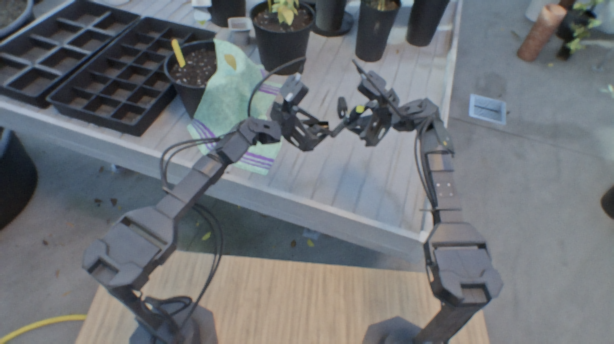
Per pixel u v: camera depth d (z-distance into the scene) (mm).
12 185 1658
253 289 946
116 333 860
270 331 884
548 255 1783
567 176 2113
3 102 1111
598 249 1820
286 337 878
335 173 1070
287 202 967
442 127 675
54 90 1166
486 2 3419
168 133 1135
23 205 1758
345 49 1472
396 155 1128
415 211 1003
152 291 927
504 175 2090
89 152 1139
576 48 2824
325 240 1765
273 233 1772
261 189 965
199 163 635
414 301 951
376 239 962
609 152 2259
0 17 2268
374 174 1076
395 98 804
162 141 1113
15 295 1517
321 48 1467
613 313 1618
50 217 1754
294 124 755
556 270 1735
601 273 1738
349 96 1291
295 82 700
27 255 1629
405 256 980
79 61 1217
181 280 950
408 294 962
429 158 638
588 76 2763
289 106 718
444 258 556
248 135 680
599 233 1880
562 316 1597
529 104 2506
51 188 1857
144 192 1875
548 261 1762
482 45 2942
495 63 2793
